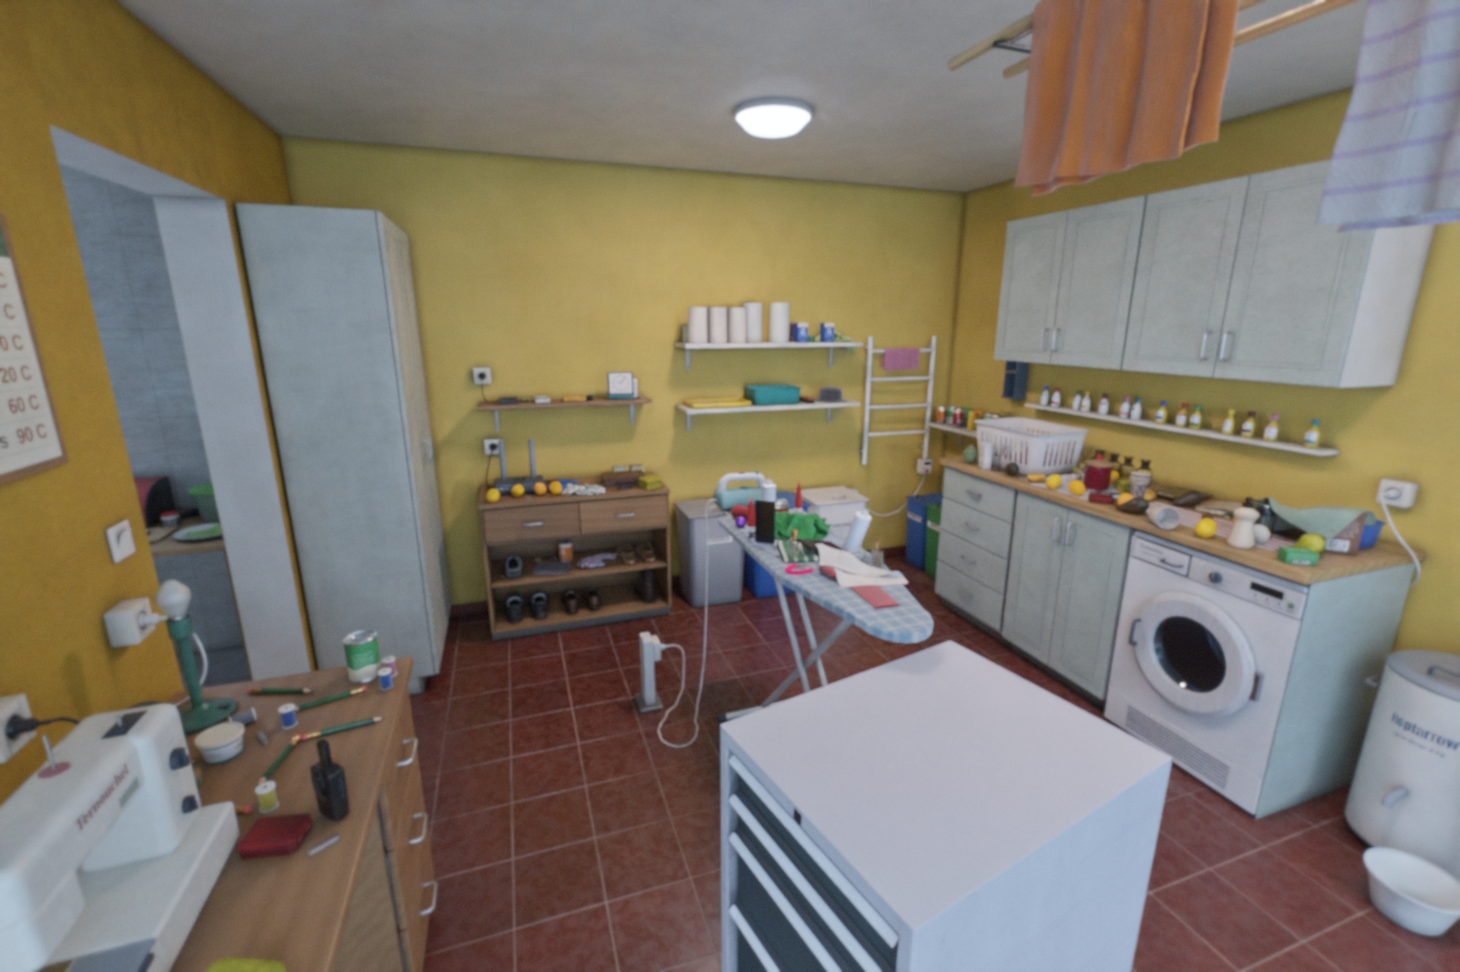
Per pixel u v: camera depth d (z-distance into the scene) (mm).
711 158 3268
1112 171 982
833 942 1151
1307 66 2066
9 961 722
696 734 2613
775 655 3241
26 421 1210
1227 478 2743
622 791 2304
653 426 3784
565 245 3393
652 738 2596
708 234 3632
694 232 3603
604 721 2705
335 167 2982
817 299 3947
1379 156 899
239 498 2443
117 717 956
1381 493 2170
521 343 3432
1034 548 3015
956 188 3991
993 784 1208
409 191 3102
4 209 1219
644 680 2766
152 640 1577
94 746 922
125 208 2767
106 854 963
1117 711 2661
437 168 3119
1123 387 3172
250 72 2144
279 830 1107
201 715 1440
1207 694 2270
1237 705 2177
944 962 982
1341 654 2123
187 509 3098
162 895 930
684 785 2335
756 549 2212
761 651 3280
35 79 1334
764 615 3680
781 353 3950
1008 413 3829
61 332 1347
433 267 3211
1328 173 949
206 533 2737
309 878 1048
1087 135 1010
